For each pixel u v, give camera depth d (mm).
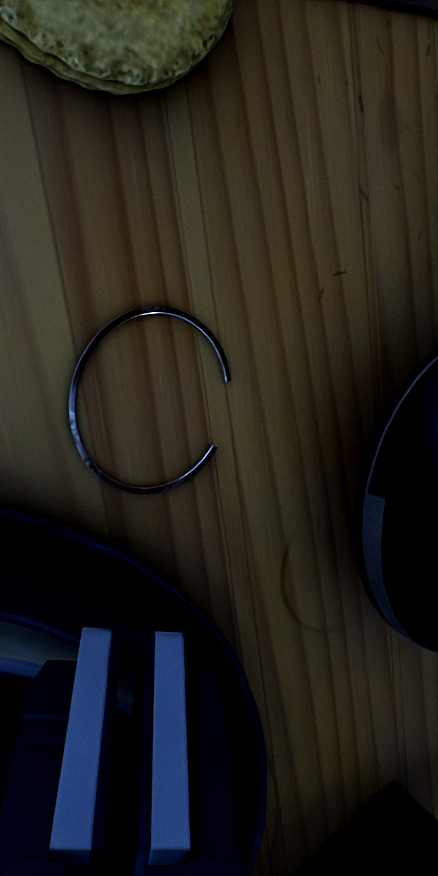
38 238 179
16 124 172
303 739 265
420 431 203
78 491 198
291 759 264
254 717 225
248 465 228
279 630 249
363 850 274
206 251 206
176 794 83
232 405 221
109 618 208
